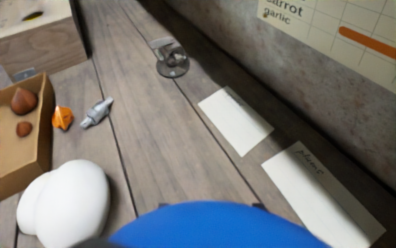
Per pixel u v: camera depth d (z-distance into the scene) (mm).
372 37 240
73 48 515
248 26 424
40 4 561
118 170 318
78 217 226
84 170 260
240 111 374
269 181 285
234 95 403
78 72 512
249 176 292
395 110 243
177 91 429
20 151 356
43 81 434
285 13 335
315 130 352
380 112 257
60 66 517
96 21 716
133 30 641
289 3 323
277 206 262
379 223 239
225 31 502
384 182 277
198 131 354
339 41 274
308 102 348
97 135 369
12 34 443
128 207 279
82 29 682
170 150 333
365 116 274
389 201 255
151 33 617
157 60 508
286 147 318
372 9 232
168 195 284
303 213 253
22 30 451
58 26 480
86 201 235
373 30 237
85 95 448
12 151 358
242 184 285
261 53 413
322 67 307
